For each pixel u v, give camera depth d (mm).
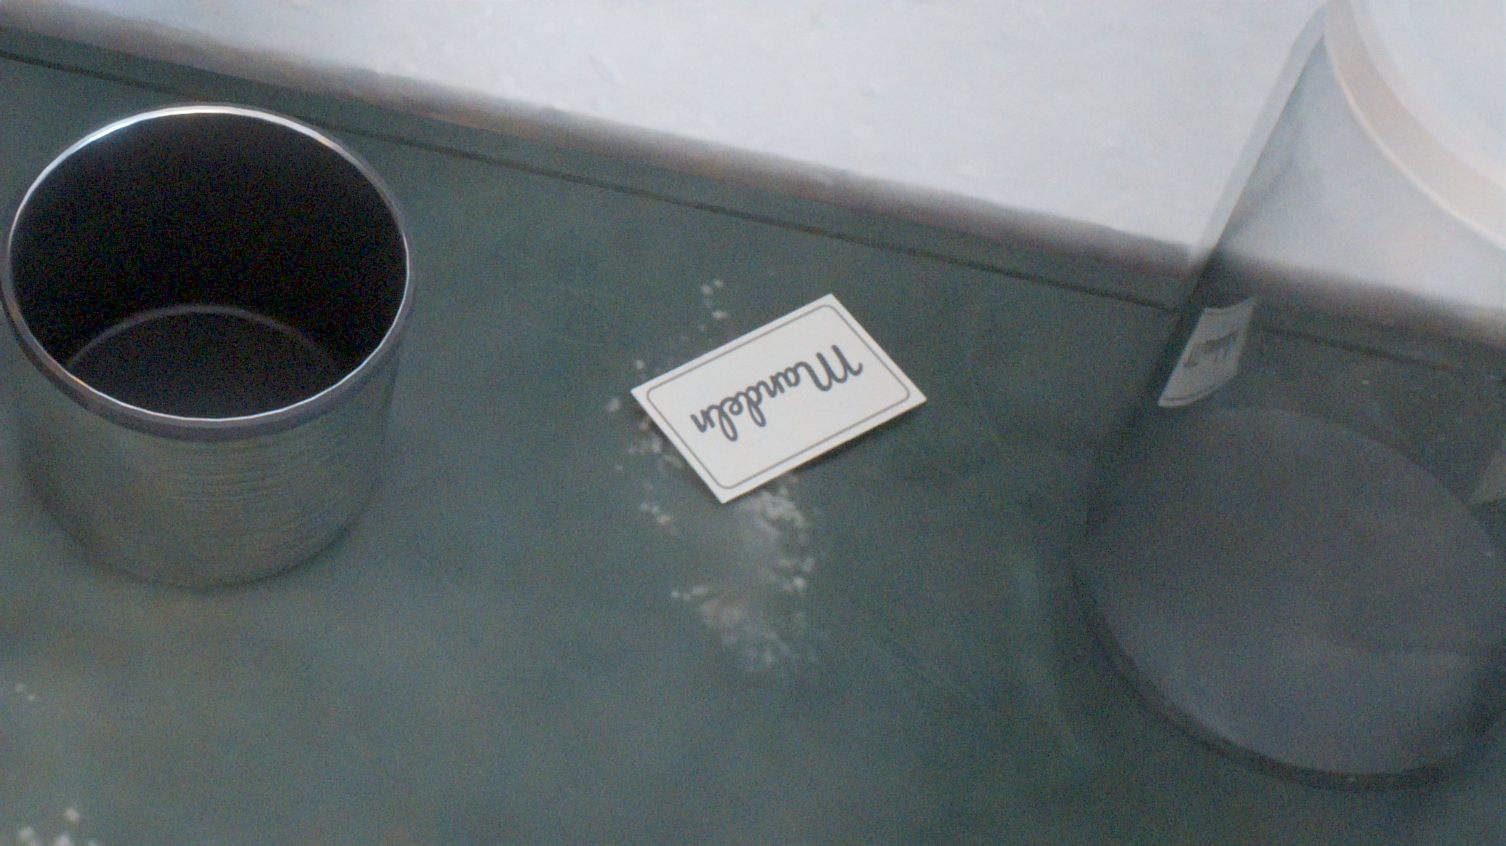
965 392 537
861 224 565
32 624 500
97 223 516
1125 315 550
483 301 550
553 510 518
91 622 501
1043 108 549
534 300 551
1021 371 541
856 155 574
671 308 550
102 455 472
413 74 593
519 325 547
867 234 563
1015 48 539
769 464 521
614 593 506
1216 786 482
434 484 521
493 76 586
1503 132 376
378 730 487
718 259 558
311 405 459
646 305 550
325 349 535
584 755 484
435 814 476
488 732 487
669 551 512
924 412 534
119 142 503
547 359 541
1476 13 391
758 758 484
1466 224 378
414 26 581
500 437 529
